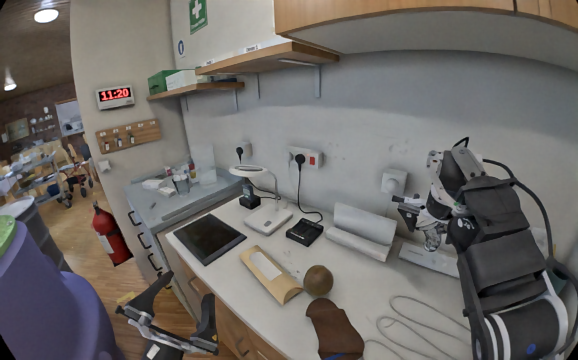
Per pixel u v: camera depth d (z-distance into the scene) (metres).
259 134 0.909
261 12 0.681
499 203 0.157
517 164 0.360
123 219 1.165
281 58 0.483
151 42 1.070
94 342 0.507
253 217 0.743
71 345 0.407
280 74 0.728
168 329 1.075
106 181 1.048
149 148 1.235
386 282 0.471
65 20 1.633
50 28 1.583
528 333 0.078
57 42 2.107
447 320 0.343
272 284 0.463
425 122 0.485
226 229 0.699
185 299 0.898
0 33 0.754
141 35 1.008
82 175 3.110
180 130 1.385
